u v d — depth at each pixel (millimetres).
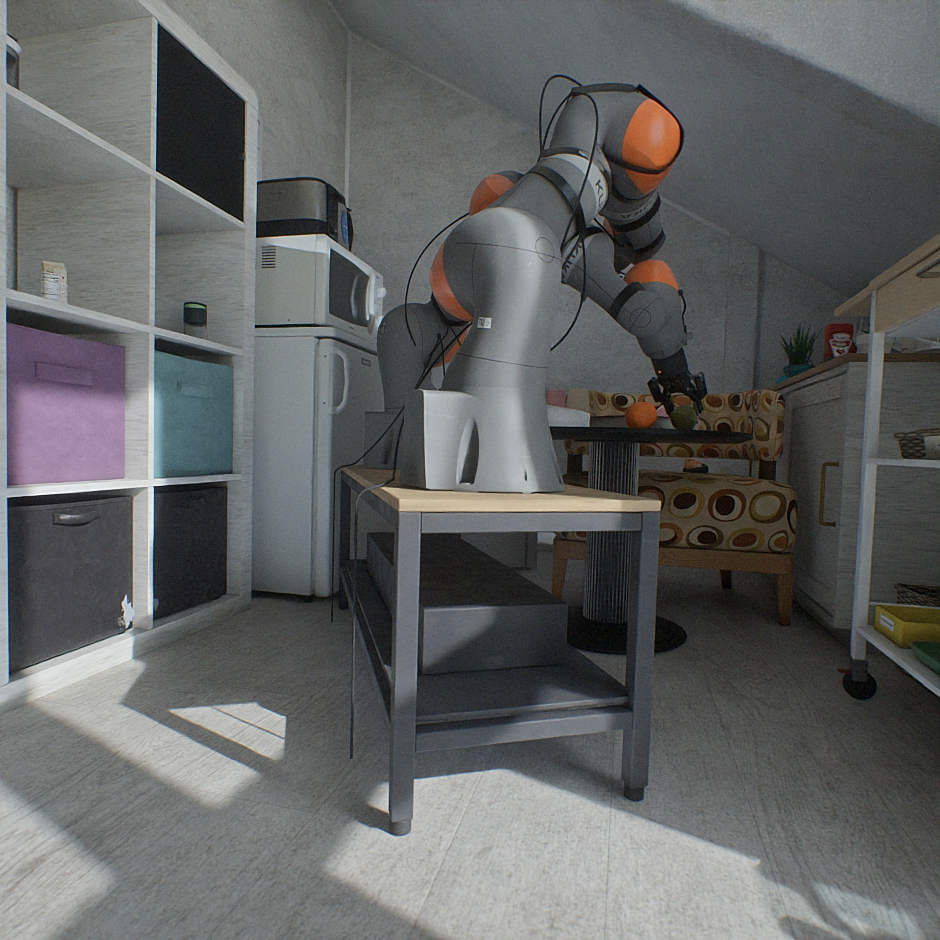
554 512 818
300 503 1881
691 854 762
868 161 1742
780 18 1534
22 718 1069
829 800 889
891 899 692
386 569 1325
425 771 939
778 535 1766
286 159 2629
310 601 1900
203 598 1646
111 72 1389
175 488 1774
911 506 1522
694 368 2802
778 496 1764
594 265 1321
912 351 1674
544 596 1035
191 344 1552
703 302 2781
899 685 1348
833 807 872
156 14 1364
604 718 853
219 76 1583
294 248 1870
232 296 1731
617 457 1612
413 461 947
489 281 900
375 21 2834
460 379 936
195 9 2056
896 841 797
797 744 1060
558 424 1551
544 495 880
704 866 740
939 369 1496
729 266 2721
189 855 732
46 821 787
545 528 813
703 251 2773
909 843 794
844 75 1508
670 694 1264
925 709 1222
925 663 1013
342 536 1816
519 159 2956
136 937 609
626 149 1102
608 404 2369
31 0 1318
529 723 822
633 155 1105
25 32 1424
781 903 682
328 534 1868
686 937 630
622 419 1580
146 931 617
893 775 964
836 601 1571
